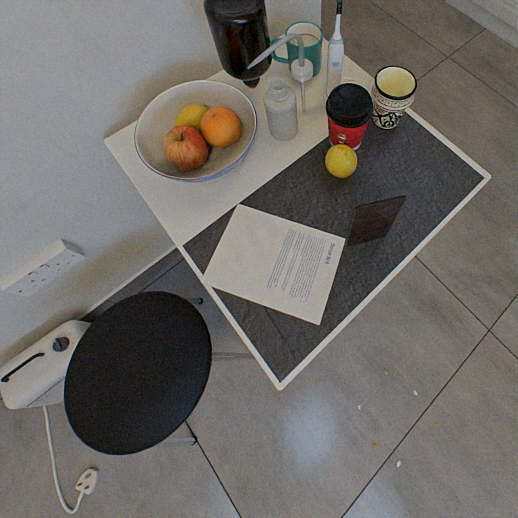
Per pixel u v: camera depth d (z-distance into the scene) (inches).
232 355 37.50
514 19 72.09
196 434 43.05
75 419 29.03
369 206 18.97
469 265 53.71
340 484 41.22
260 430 43.40
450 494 41.10
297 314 22.57
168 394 29.71
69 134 27.60
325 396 45.25
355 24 78.22
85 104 26.84
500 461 42.66
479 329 49.49
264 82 31.62
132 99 29.41
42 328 42.13
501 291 52.02
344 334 48.74
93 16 23.12
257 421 43.82
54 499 40.04
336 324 22.38
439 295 51.52
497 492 41.32
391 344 48.30
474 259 54.16
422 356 47.71
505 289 52.17
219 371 46.23
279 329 22.15
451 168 27.96
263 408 44.47
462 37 77.27
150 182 26.70
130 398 29.49
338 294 23.24
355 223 20.83
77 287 41.43
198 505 40.07
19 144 25.45
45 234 32.71
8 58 21.48
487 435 43.81
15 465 41.34
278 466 41.83
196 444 42.60
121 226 39.49
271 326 22.22
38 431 42.85
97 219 36.10
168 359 30.89
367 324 49.42
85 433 28.62
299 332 22.10
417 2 82.42
